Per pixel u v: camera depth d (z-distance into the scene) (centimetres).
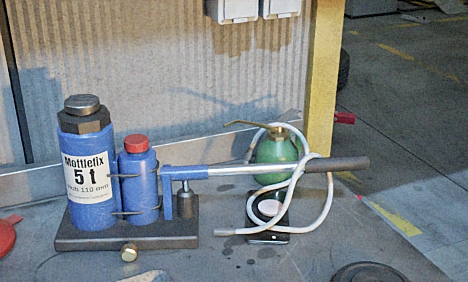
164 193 78.7
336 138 295.0
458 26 491.1
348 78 375.4
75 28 84.0
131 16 86.8
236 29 94.6
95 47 86.6
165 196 79.0
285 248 78.4
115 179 77.5
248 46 97.1
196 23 91.5
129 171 75.8
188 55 93.4
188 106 97.5
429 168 266.4
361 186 251.8
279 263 75.5
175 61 92.8
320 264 75.3
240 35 95.6
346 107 331.7
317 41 100.1
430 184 253.3
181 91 95.8
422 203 239.4
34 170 87.0
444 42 448.5
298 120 103.1
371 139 293.9
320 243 79.5
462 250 210.7
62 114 72.9
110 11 85.2
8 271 74.1
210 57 95.0
